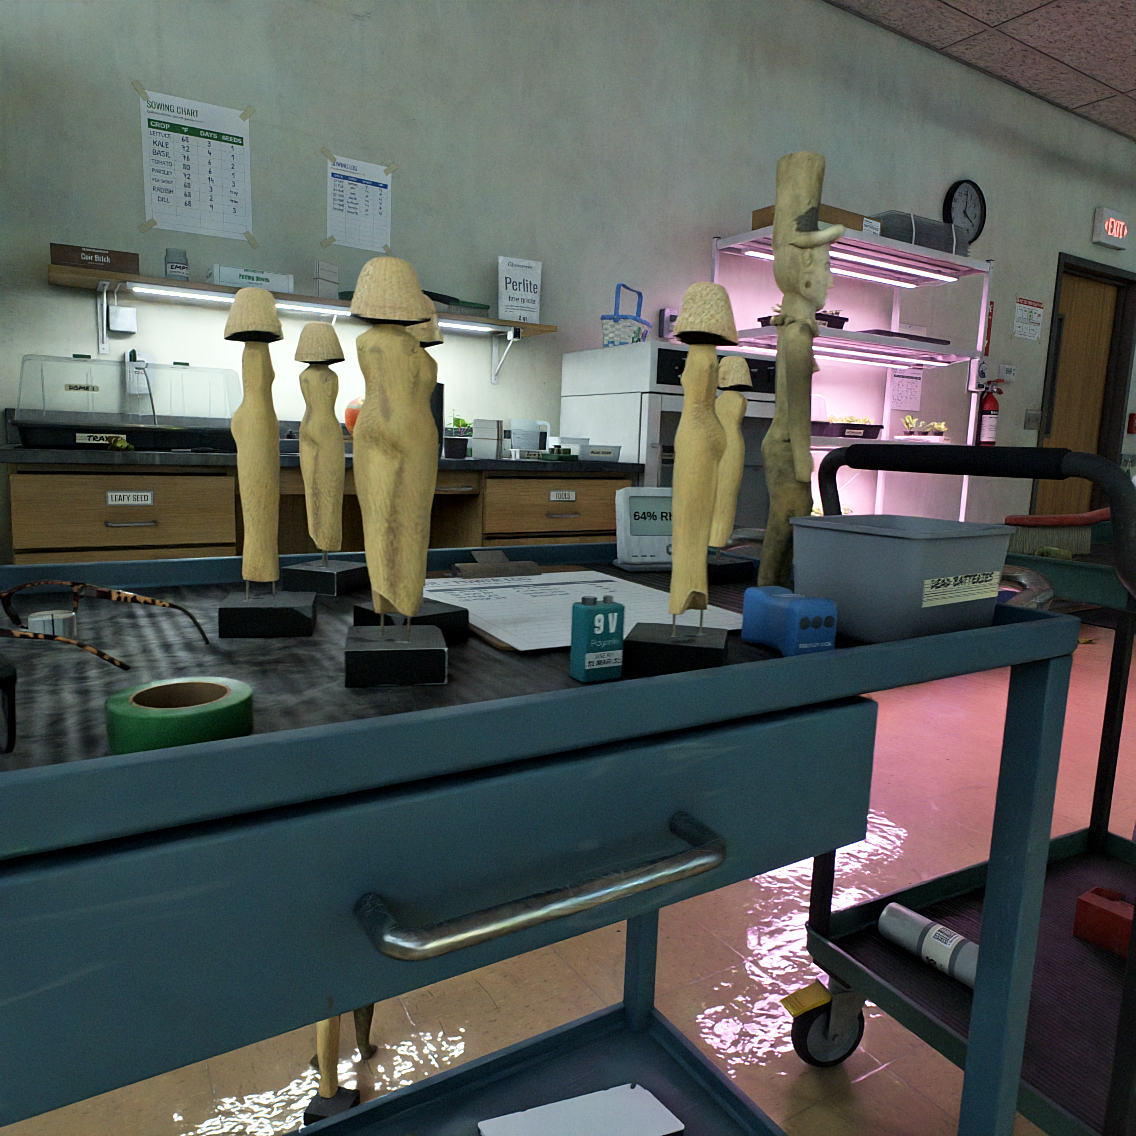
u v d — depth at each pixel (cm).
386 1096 92.4
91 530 194.5
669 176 339.3
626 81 322.6
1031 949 64.1
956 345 452.8
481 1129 87.3
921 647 50.5
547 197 311.9
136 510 198.8
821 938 125.7
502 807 35.9
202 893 29.7
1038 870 62.9
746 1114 93.0
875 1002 117.3
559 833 37.8
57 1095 28.1
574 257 321.5
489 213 300.7
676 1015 140.4
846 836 48.9
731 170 355.4
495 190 300.6
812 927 128.4
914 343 350.1
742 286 367.7
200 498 205.9
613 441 291.6
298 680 45.8
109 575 70.1
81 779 27.3
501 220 303.5
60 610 53.3
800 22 363.9
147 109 241.0
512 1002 142.2
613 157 324.3
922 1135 117.3
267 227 262.4
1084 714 316.4
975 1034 66.1
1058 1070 105.5
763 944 161.5
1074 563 90.0
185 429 209.1
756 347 347.5
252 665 48.5
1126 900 146.0
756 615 56.9
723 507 84.7
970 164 437.5
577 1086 98.0
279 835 30.9
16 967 26.9
